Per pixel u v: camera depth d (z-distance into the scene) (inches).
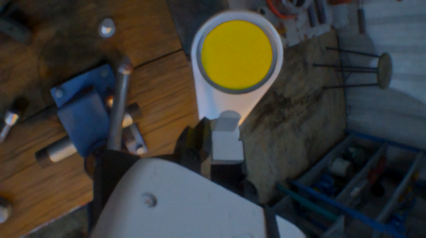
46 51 13.76
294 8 25.81
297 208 90.27
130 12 16.07
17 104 13.42
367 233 68.03
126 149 9.22
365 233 68.53
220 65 7.52
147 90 18.09
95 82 15.45
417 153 72.17
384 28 64.82
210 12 47.59
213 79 7.78
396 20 60.23
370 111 85.92
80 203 17.03
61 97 14.27
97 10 14.87
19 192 14.38
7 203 13.75
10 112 12.36
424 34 54.34
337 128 95.22
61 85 14.30
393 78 70.24
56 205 16.03
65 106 8.01
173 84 19.05
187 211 2.84
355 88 87.90
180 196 2.96
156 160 3.19
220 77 7.72
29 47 13.10
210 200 3.25
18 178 14.22
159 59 18.02
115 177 3.49
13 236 14.44
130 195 2.56
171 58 18.49
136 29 16.60
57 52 14.16
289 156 82.01
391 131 79.20
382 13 63.79
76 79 14.74
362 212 76.98
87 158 8.42
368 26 69.61
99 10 14.94
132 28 16.44
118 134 7.37
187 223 2.70
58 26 13.79
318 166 83.88
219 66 7.54
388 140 80.07
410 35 58.63
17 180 14.19
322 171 86.22
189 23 45.91
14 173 14.01
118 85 7.08
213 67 7.57
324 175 83.93
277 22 27.96
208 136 5.56
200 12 46.51
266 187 79.39
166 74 18.58
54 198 15.87
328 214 61.34
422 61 58.15
